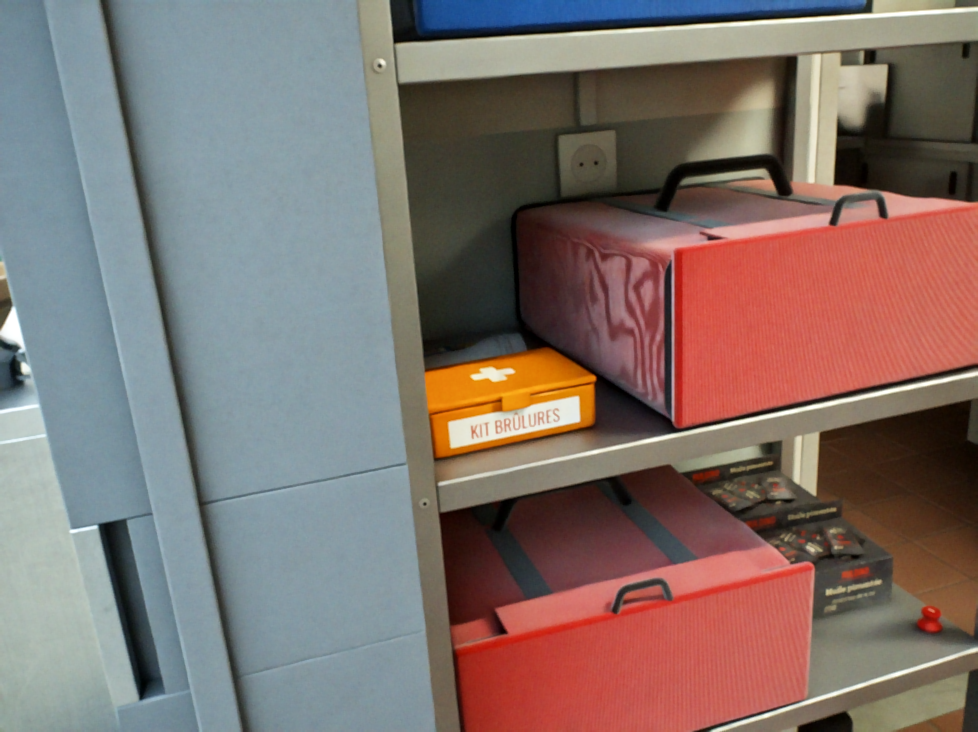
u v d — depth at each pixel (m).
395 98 0.653
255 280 0.497
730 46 0.727
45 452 1.171
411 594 0.588
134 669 0.548
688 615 0.894
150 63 0.449
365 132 0.492
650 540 1.012
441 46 0.654
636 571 0.953
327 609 0.571
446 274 1.162
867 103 3.742
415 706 0.615
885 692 1.018
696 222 0.919
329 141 0.488
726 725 0.957
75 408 0.486
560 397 0.828
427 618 0.792
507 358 0.903
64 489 0.496
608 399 0.920
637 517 1.062
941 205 0.871
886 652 1.054
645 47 0.704
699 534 1.019
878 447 2.925
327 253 0.505
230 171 0.476
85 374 0.482
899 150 3.638
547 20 0.680
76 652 1.264
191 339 0.495
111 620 0.527
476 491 0.772
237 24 0.456
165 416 0.491
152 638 0.560
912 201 0.905
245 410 0.516
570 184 1.171
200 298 0.490
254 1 0.456
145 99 0.453
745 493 1.308
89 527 0.507
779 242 0.799
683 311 0.785
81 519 0.504
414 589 0.587
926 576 2.201
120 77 0.446
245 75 0.465
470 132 1.118
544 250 1.047
